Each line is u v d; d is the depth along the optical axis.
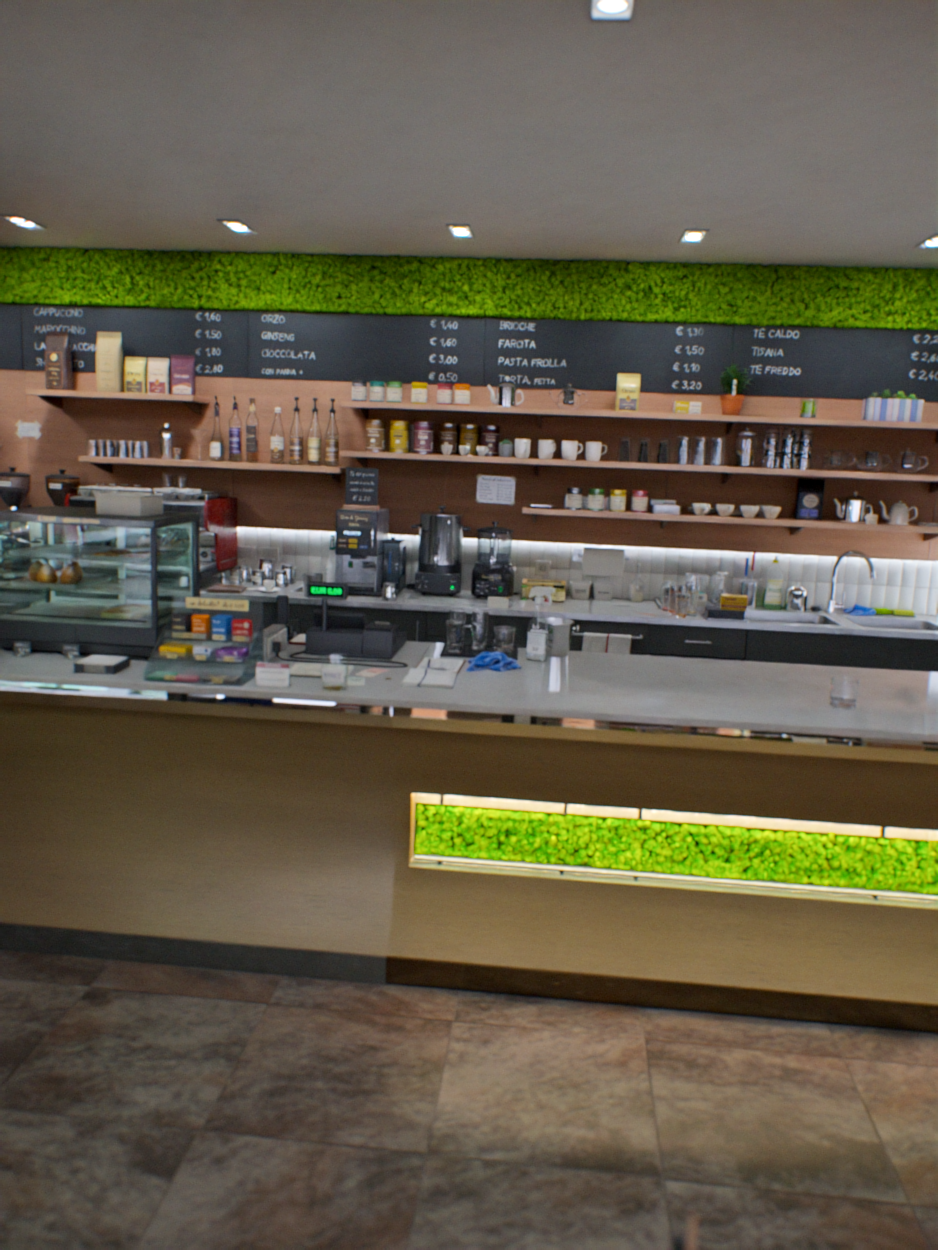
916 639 4.778
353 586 5.162
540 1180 2.428
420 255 5.222
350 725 3.193
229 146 3.433
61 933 3.372
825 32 2.336
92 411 5.581
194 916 3.363
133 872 3.412
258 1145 2.509
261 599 5.047
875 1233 2.304
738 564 5.384
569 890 3.282
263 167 3.677
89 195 4.216
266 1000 3.163
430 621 5.000
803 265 5.068
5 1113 2.588
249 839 3.380
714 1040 3.046
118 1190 2.340
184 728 3.280
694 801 3.193
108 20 2.435
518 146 3.299
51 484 5.436
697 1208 2.359
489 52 2.534
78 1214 2.263
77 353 5.527
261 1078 2.774
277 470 5.264
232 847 3.387
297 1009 3.120
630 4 2.227
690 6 2.231
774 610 5.274
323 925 3.325
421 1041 2.978
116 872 3.417
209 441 5.545
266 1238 2.217
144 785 3.387
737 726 2.983
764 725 2.974
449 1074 2.826
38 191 4.184
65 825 3.439
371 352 5.366
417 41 2.484
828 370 5.152
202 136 3.333
